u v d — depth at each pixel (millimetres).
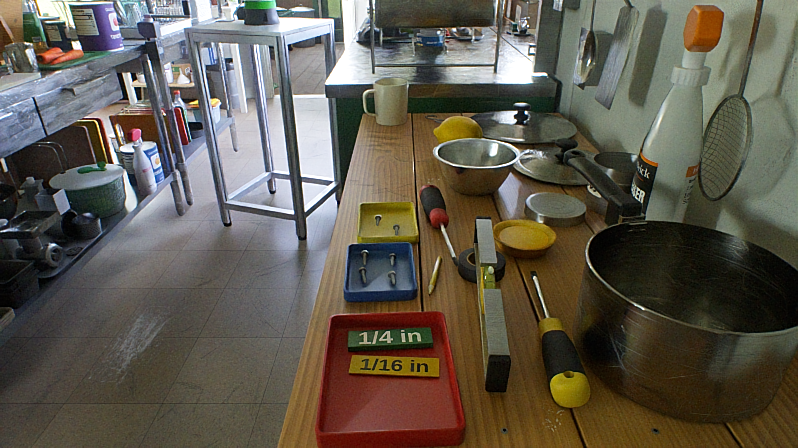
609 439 408
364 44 1882
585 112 1141
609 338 439
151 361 1704
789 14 538
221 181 2443
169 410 1519
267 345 1771
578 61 1058
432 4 1298
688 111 581
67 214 1939
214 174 2425
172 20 2624
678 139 585
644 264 555
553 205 757
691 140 583
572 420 425
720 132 656
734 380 394
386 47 1816
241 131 3966
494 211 775
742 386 397
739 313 513
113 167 2142
